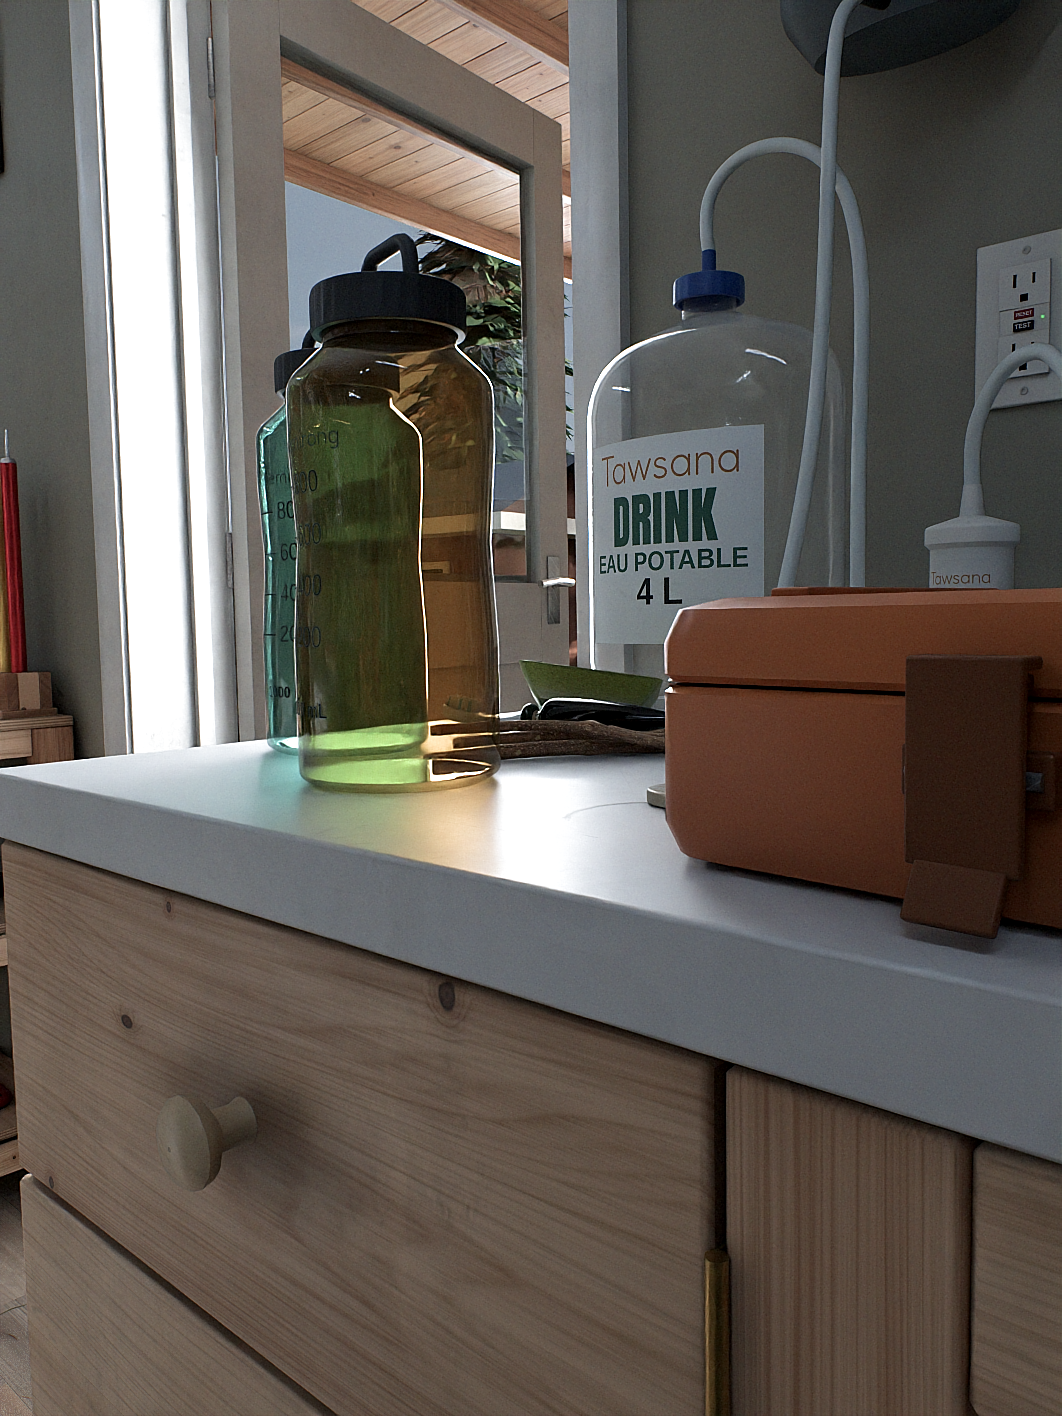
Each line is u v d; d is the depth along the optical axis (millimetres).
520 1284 314
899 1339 234
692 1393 274
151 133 1698
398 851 338
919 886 239
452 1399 338
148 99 1692
